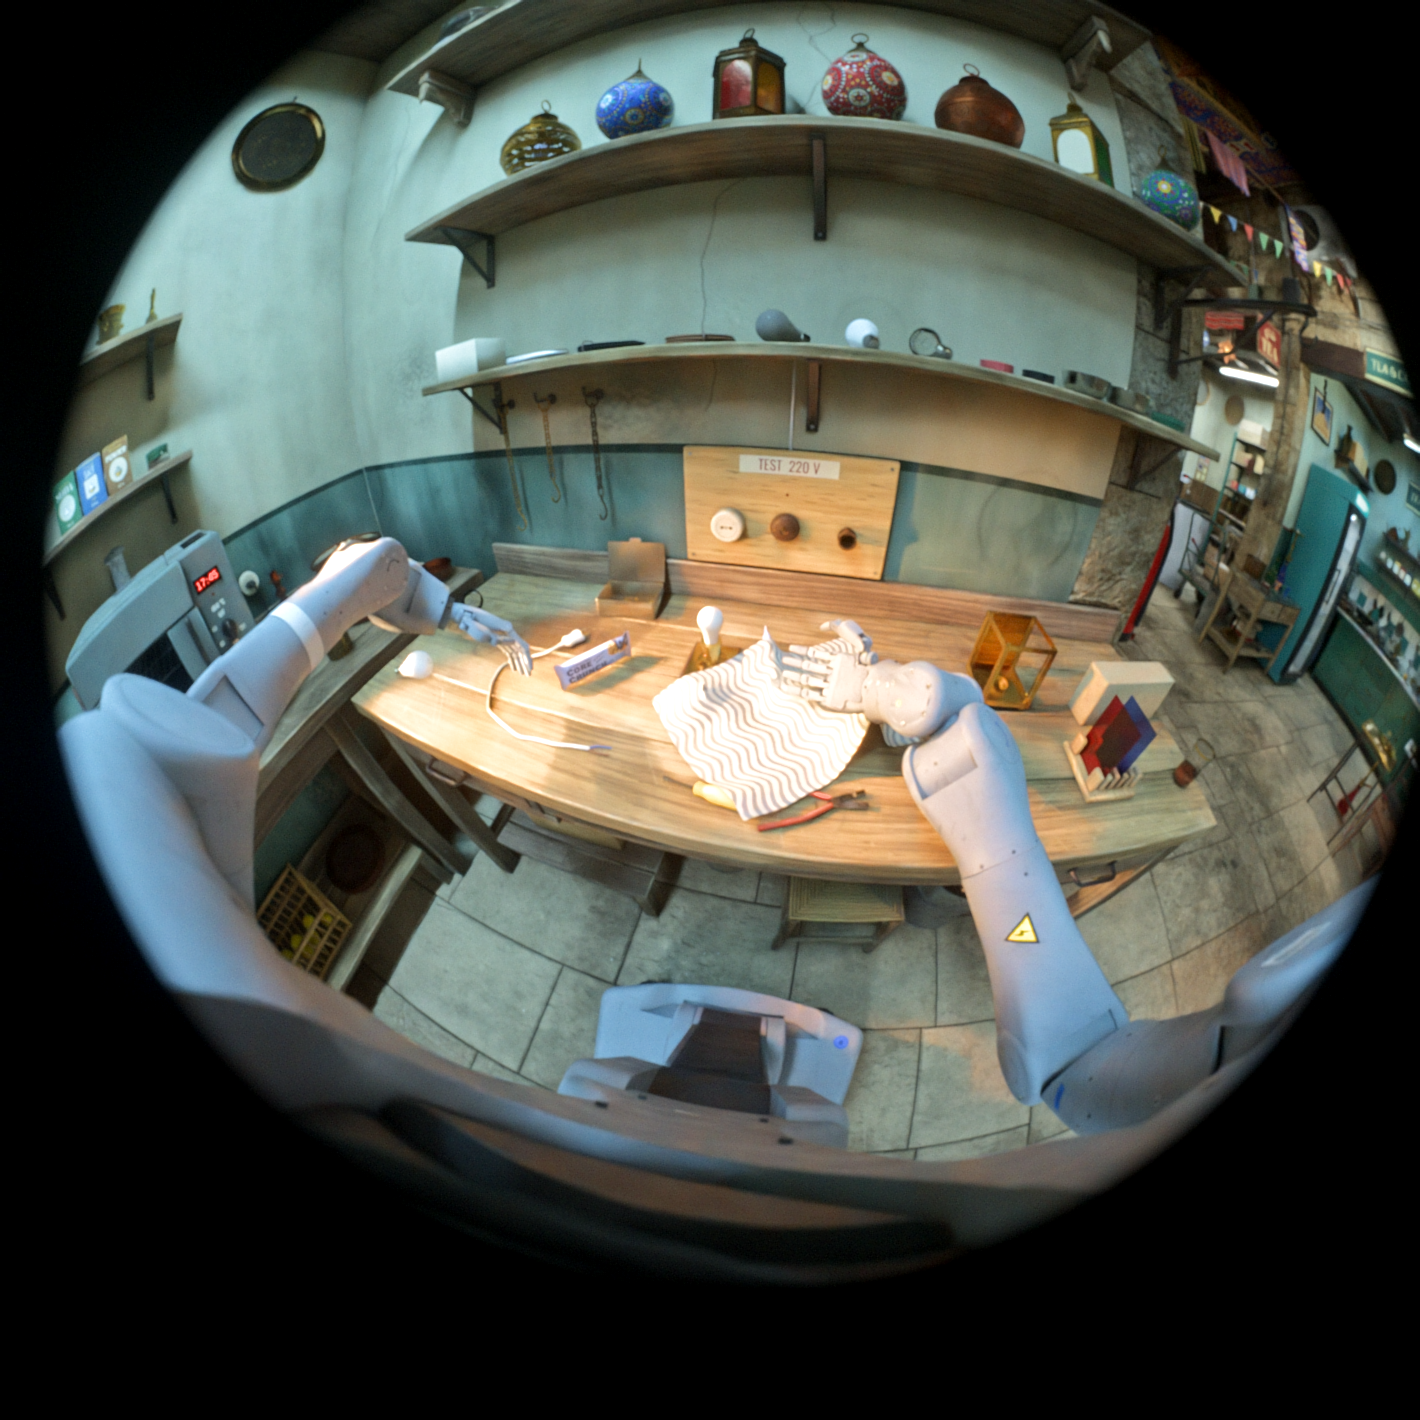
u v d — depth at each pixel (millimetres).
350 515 1007
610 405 799
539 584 1021
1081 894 569
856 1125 395
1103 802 437
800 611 929
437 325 741
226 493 502
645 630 857
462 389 695
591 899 1014
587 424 830
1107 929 711
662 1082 184
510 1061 490
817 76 348
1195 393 462
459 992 631
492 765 530
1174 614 2434
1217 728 1295
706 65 354
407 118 350
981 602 834
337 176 386
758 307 648
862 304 609
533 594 976
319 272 559
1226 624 1931
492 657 754
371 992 492
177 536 343
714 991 604
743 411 759
